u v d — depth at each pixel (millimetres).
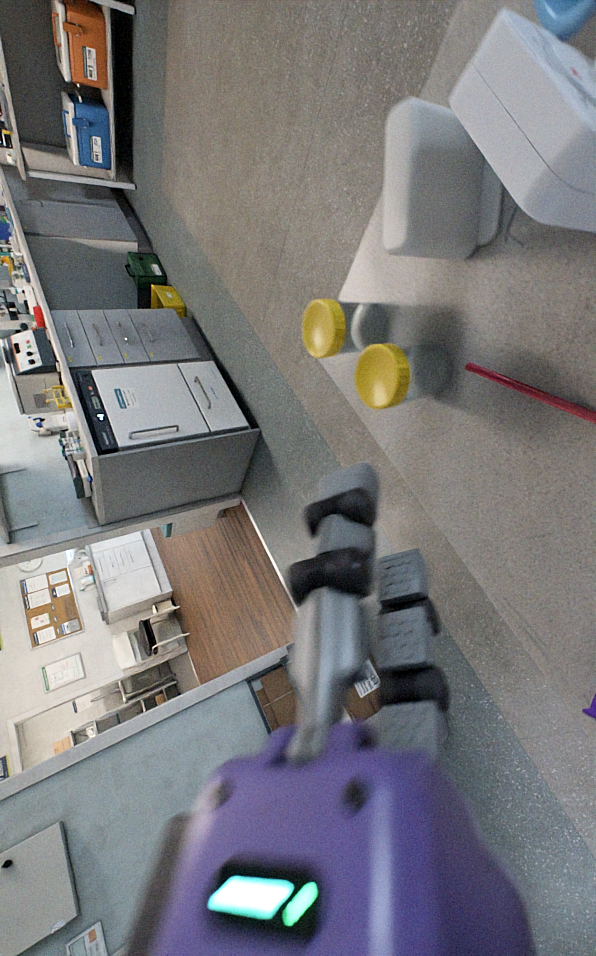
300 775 67
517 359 263
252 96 1726
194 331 2795
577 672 276
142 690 7561
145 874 1644
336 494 126
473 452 306
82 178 3028
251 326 2177
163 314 2696
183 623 5681
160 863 85
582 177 157
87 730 6680
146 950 74
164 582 5882
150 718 1936
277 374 2063
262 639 3128
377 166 1276
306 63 1428
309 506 127
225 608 3781
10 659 5161
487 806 1500
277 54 1540
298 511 2199
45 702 5018
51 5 2511
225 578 3573
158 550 6044
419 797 59
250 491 2683
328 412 1775
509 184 171
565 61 161
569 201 166
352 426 1661
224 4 1745
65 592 5777
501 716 1352
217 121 2003
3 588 5591
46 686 5108
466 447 310
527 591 294
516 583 300
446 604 1446
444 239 248
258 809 66
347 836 56
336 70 1326
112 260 3155
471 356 290
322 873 55
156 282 3092
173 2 2101
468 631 1389
